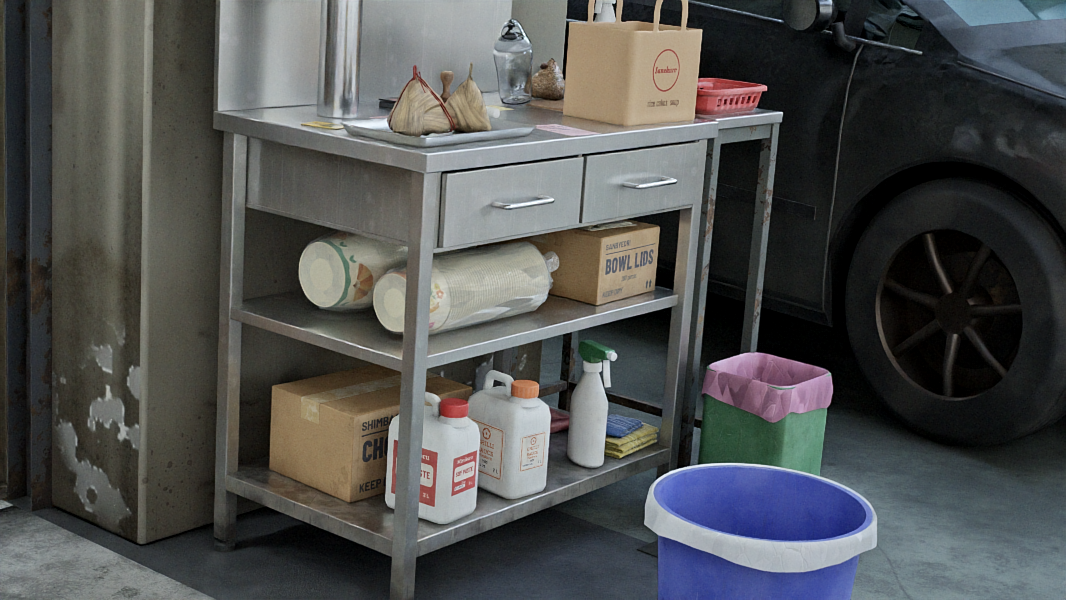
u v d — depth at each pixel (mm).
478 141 2728
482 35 3359
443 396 3035
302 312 2936
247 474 3019
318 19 3005
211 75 2955
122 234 2953
